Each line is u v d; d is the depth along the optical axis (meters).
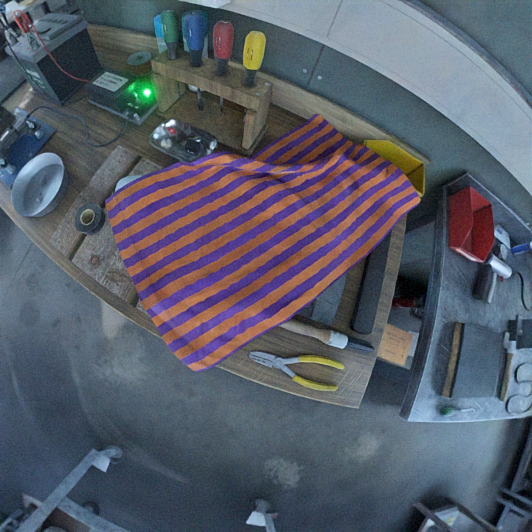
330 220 0.432
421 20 0.210
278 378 0.319
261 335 0.344
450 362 0.335
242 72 0.374
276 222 0.424
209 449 0.766
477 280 0.436
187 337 0.315
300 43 0.400
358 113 0.493
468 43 0.199
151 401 0.816
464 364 0.317
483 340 0.346
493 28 0.207
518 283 0.472
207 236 0.388
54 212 0.333
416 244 0.872
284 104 0.542
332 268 0.401
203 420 0.835
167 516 0.497
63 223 0.331
